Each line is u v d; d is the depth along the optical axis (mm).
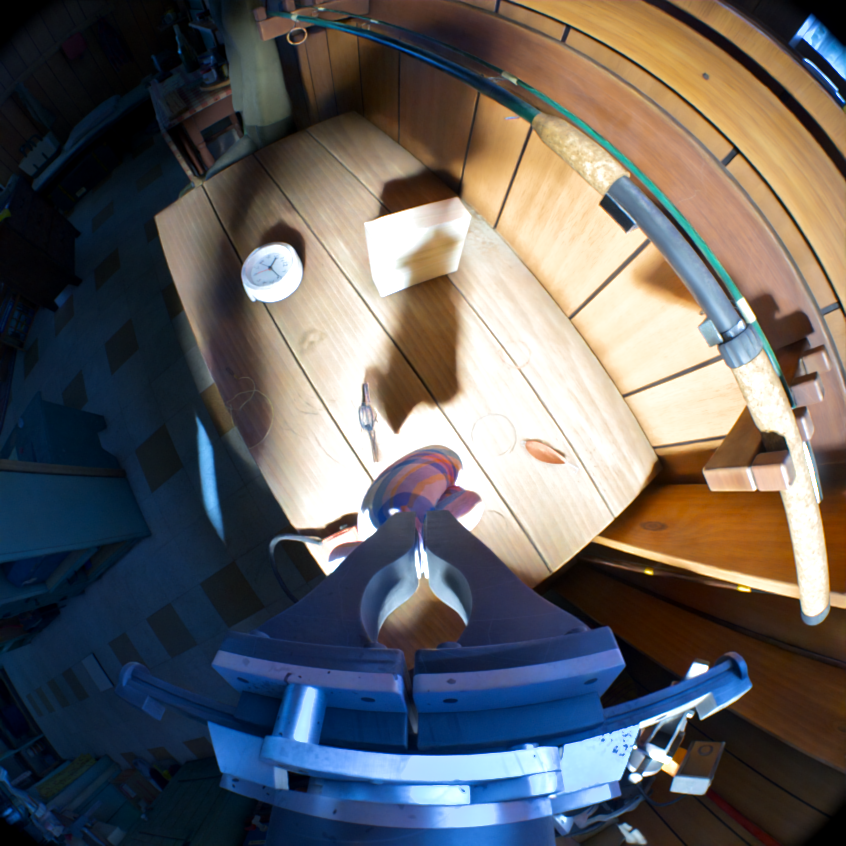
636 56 116
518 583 84
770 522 216
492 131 347
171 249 480
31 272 921
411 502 136
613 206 139
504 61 217
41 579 698
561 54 166
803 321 145
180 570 1149
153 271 1335
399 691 51
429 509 130
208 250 481
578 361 480
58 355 1243
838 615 151
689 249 120
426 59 149
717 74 76
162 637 1089
